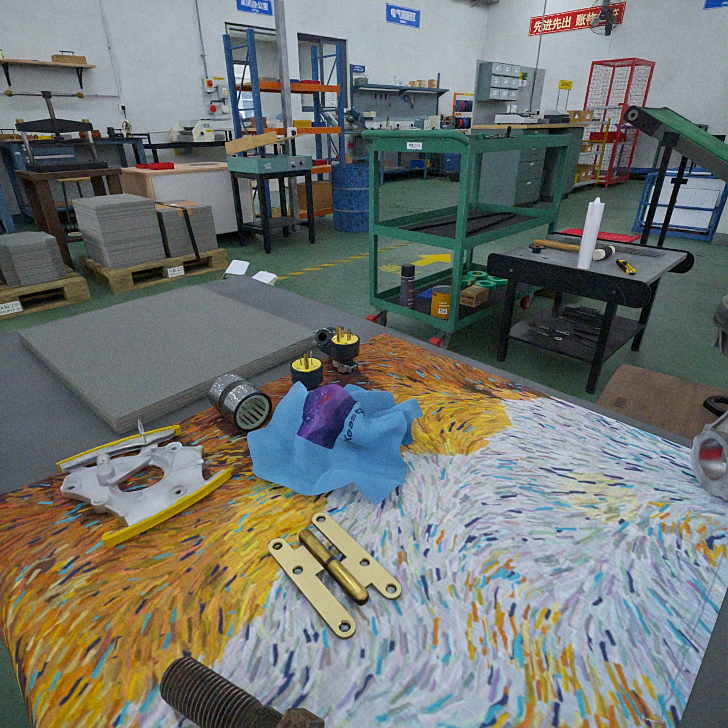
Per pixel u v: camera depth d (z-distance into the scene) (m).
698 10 7.029
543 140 1.961
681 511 0.389
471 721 0.255
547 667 0.279
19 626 0.303
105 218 2.733
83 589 0.329
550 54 8.649
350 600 0.320
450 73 8.982
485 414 0.521
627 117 2.291
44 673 0.276
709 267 3.200
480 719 0.255
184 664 0.261
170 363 0.603
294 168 3.590
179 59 5.564
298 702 0.264
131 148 5.505
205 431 0.498
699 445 0.416
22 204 4.880
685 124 2.406
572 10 8.168
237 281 0.983
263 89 4.194
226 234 4.361
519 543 0.361
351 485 0.422
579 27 8.178
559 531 0.372
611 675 0.275
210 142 5.513
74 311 2.576
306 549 0.353
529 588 0.327
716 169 2.115
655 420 0.581
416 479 0.428
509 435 0.487
